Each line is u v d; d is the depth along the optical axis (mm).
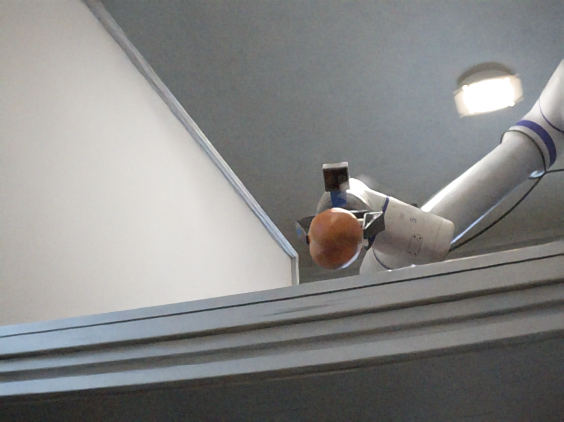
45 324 886
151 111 2092
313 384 977
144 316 848
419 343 748
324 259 1236
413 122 3283
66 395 864
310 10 2712
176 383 820
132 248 1872
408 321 761
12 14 1540
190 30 2792
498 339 724
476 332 733
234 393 1007
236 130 3324
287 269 2951
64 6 1742
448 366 929
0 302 1369
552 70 2979
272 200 3819
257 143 3408
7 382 883
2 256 1398
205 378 806
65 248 1602
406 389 1004
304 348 795
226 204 2489
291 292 803
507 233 4135
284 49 2889
